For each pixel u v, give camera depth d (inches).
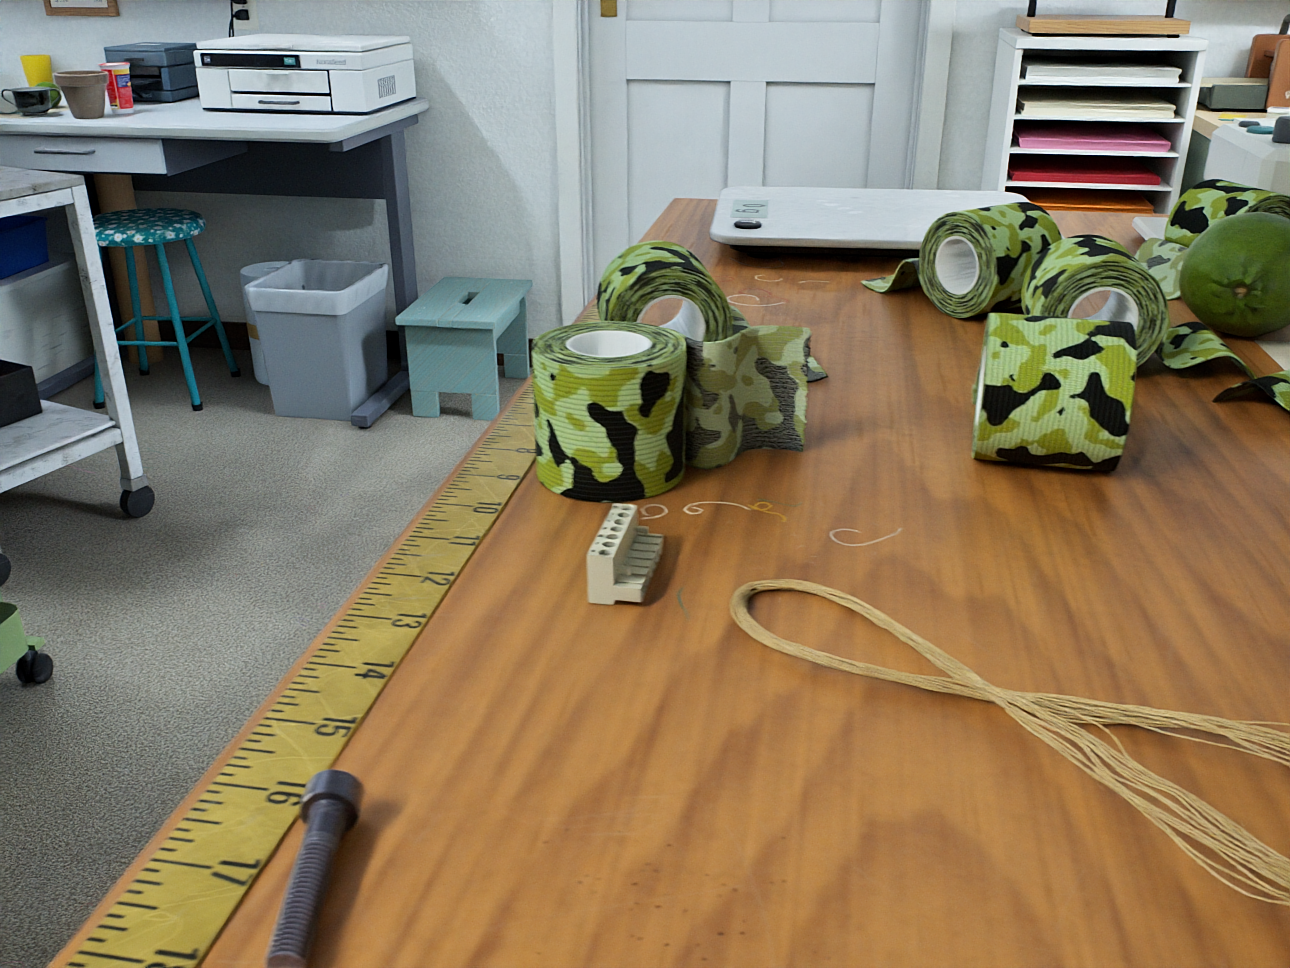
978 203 31.58
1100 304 25.05
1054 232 23.63
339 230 126.98
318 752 10.98
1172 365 20.38
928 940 8.93
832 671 12.27
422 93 119.12
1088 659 12.48
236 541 91.07
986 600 13.61
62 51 124.24
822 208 30.98
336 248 127.92
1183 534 15.15
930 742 11.17
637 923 9.09
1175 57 98.75
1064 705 11.58
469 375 112.75
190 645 77.39
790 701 11.78
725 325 19.83
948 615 13.31
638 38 115.27
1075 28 94.47
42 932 54.72
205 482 101.22
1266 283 21.38
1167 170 98.61
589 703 11.75
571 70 114.95
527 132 118.83
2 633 68.06
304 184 122.40
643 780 10.66
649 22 114.47
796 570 14.28
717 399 16.61
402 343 121.69
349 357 111.73
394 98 111.86
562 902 9.29
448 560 14.45
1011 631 12.99
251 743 11.11
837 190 33.32
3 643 68.20
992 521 15.50
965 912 9.19
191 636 78.41
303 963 8.54
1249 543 14.92
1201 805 9.81
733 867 9.64
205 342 135.26
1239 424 18.68
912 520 15.53
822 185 118.47
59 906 56.21
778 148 117.74
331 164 120.95
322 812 9.72
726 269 27.85
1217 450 17.71
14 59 125.59
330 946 8.88
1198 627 13.07
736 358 16.69
